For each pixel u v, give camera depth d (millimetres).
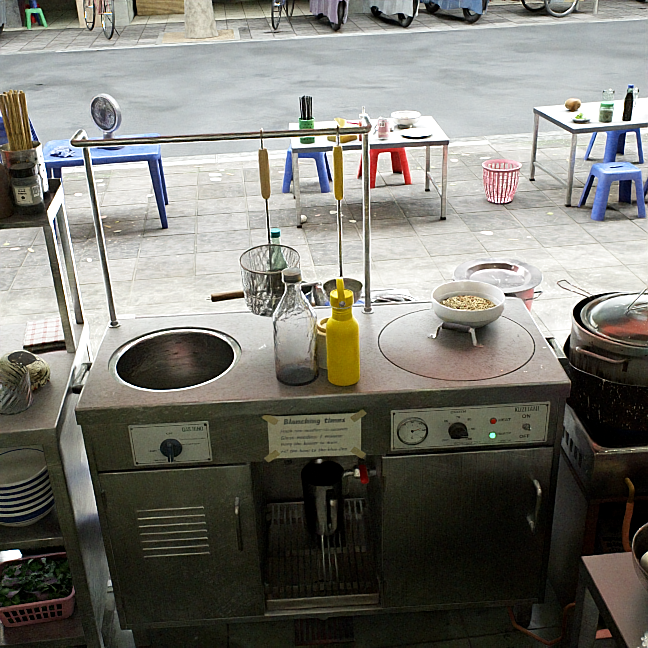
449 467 1890
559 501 2103
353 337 1772
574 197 5097
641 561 1346
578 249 4373
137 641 2114
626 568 1418
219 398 1792
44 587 2004
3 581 2022
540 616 2192
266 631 2179
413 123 4847
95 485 1871
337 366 1797
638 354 1818
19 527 1919
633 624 1311
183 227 4874
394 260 4332
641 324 1856
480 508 1946
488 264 2367
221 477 1872
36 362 1842
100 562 2090
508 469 1900
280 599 2070
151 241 4696
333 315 1765
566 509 2052
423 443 1861
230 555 1973
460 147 6155
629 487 1839
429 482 1906
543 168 5210
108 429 1807
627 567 1420
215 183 5603
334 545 2239
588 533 1931
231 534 1945
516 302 2152
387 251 4439
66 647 2156
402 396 1799
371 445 1859
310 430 1829
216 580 2005
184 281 4188
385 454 1872
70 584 2040
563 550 2095
